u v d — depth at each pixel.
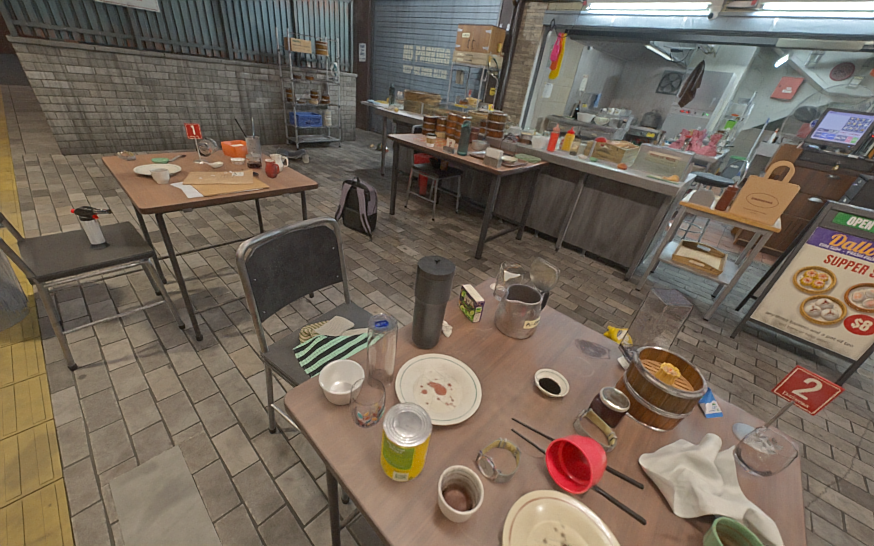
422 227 3.273
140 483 1.138
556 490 0.556
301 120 5.099
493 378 0.747
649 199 2.578
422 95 3.906
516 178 3.286
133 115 4.006
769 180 2.126
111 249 1.477
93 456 1.195
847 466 1.545
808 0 2.816
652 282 2.879
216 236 2.630
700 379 0.662
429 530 0.485
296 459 1.269
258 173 1.714
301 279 1.165
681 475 0.572
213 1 4.147
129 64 3.798
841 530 1.296
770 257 3.749
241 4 4.352
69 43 3.415
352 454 0.565
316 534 1.079
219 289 2.075
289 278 1.122
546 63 4.785
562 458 0.584
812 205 3.432
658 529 0.524
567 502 0.524
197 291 2.034
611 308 2.446
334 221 1.186
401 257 2.706
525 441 0.625
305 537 1.069
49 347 1.560
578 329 0.939
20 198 2.766
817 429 1.709
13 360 1.482
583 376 0.786
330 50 5.419
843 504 1.384
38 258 1.360
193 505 1.103
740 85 6.702
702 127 6.202
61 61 3.442
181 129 4.394
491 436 0.625
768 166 3.562
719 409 0.735
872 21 2.682
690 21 3.383
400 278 2.439
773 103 6.553
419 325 0.757
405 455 0.495
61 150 3.715
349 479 0.531
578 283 2.707
